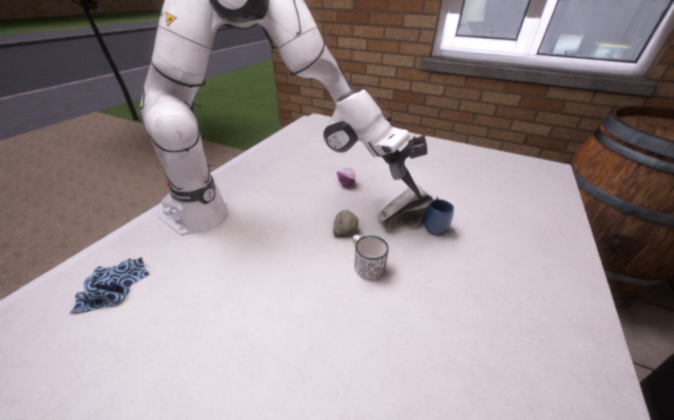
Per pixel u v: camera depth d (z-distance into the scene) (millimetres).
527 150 1862
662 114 1410
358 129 737
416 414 509
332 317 655
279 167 1182
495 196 1043
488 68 1676
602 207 1306
